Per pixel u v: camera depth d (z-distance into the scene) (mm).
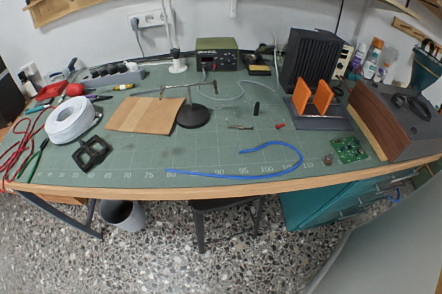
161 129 436
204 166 379
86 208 1158
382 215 707
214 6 635
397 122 326
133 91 567
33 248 858
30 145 411
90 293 762
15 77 665
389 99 393
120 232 1071
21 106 619
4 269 640
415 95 440
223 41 612
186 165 381
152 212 1184
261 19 686
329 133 444
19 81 695
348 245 838
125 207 1163
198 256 1004
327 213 725
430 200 382
